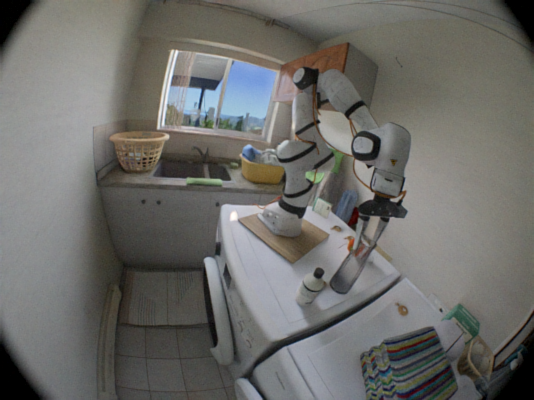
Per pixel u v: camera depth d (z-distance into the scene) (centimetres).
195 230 131.1
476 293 29.5
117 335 66.1
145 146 137.6
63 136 40.3
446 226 52.8
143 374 51.1
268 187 140.8
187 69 126.5
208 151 165.3
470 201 41.7
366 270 62.6
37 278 18.9
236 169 166.2
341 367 26.5
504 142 22.0
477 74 25.5
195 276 145.5
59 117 33.8
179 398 46.4
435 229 58.2
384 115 85.7
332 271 59.8
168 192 110.0
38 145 23.9
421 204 66.8
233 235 68.3
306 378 24.3
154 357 66.5
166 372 60.3
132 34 69.5
